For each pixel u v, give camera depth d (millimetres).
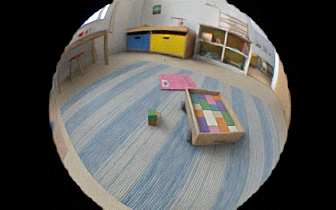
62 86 642
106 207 114
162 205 182
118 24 1293
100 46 1263
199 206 177
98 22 852
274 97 951
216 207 160
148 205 177
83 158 237
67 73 847
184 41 1168
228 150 337
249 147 340
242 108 566
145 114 453
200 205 179
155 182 242
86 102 473
